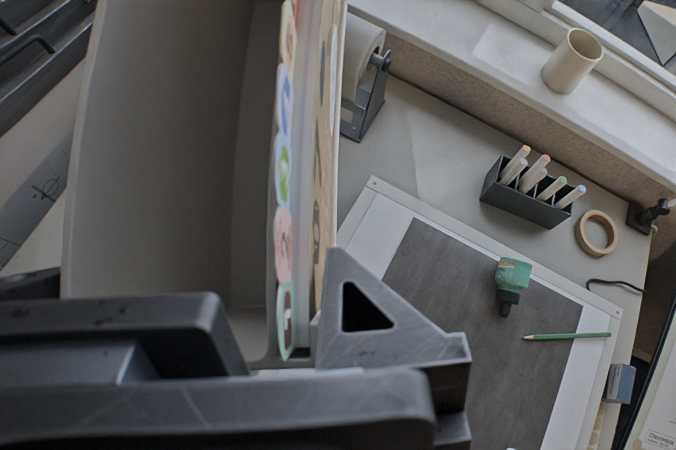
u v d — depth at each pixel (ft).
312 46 0.332
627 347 2.433
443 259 2.000
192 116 0.513
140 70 0.355
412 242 1.975
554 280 2.177
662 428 2.497
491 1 2.366
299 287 0.314
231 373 0.200
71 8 1.732
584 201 2.682
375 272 1.876
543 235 2.488
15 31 1.542
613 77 2.551
